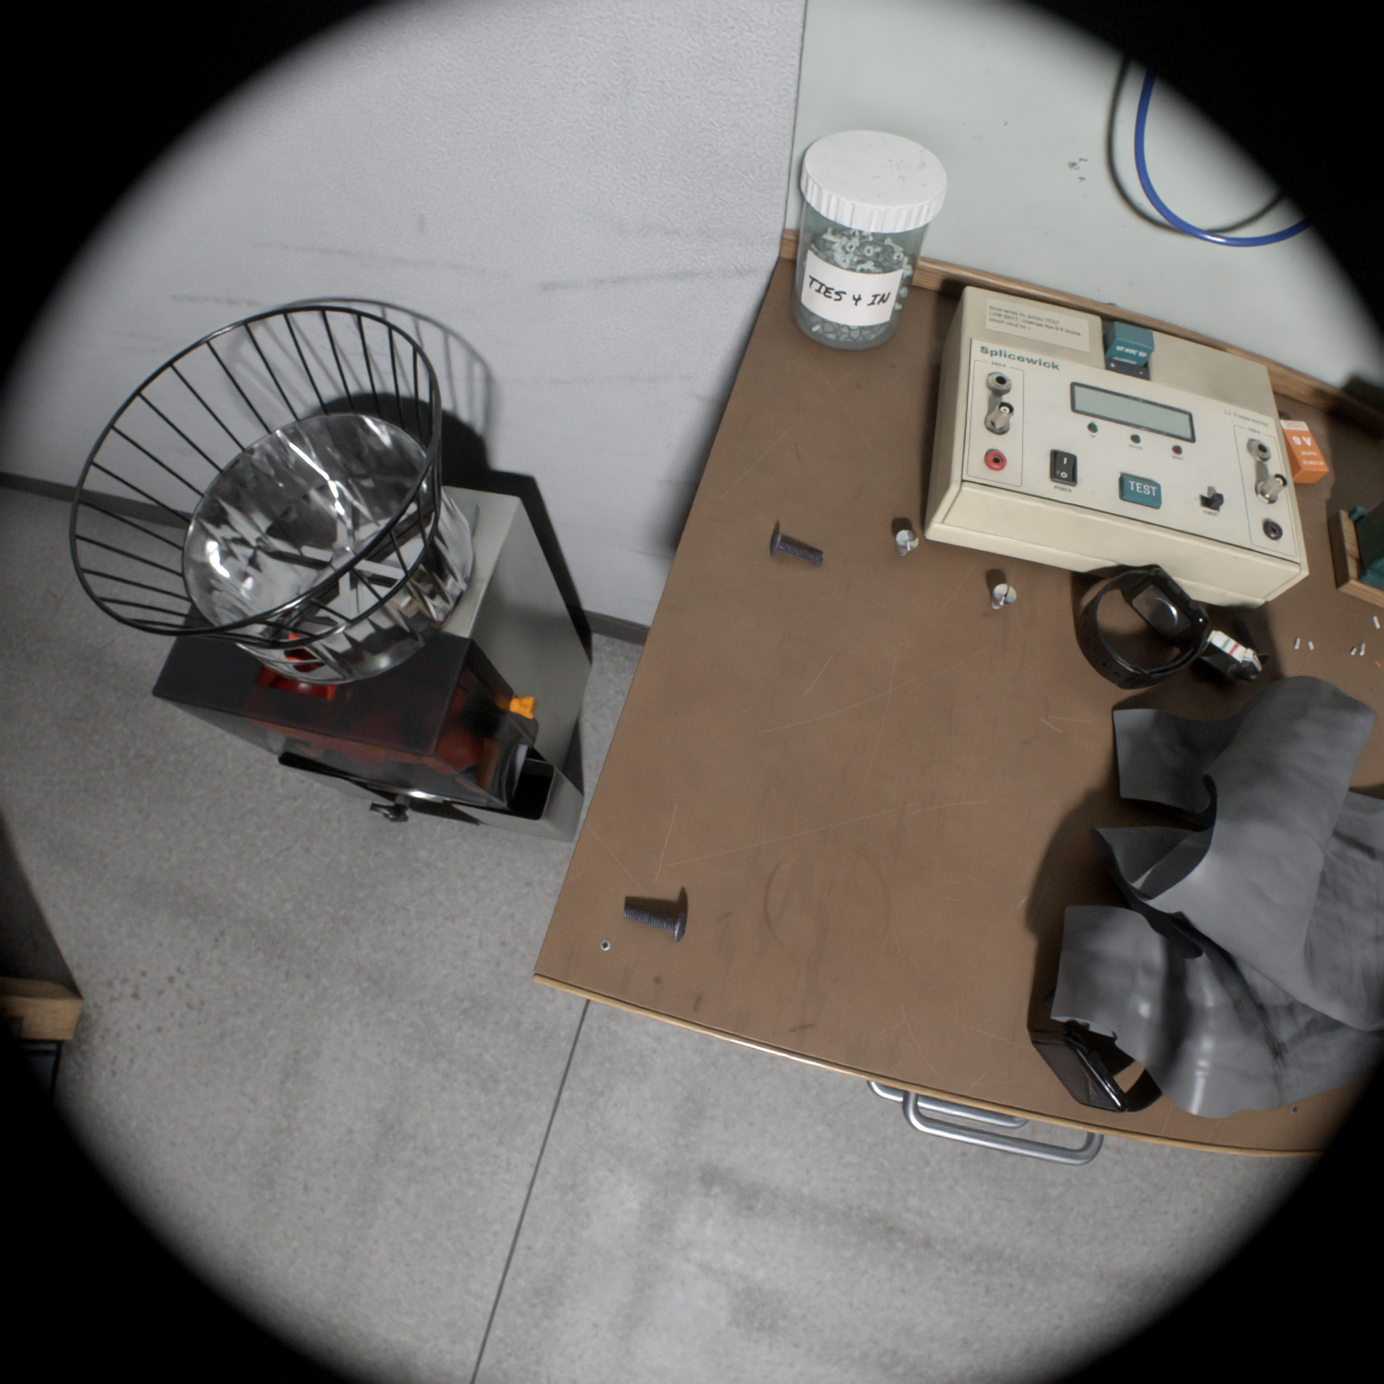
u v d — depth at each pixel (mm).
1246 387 373
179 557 1445
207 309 733
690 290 570
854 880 332
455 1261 986
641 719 361
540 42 396
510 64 414
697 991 314
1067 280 440
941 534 382
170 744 1290
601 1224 1011
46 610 1404
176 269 674
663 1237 1005
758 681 368
